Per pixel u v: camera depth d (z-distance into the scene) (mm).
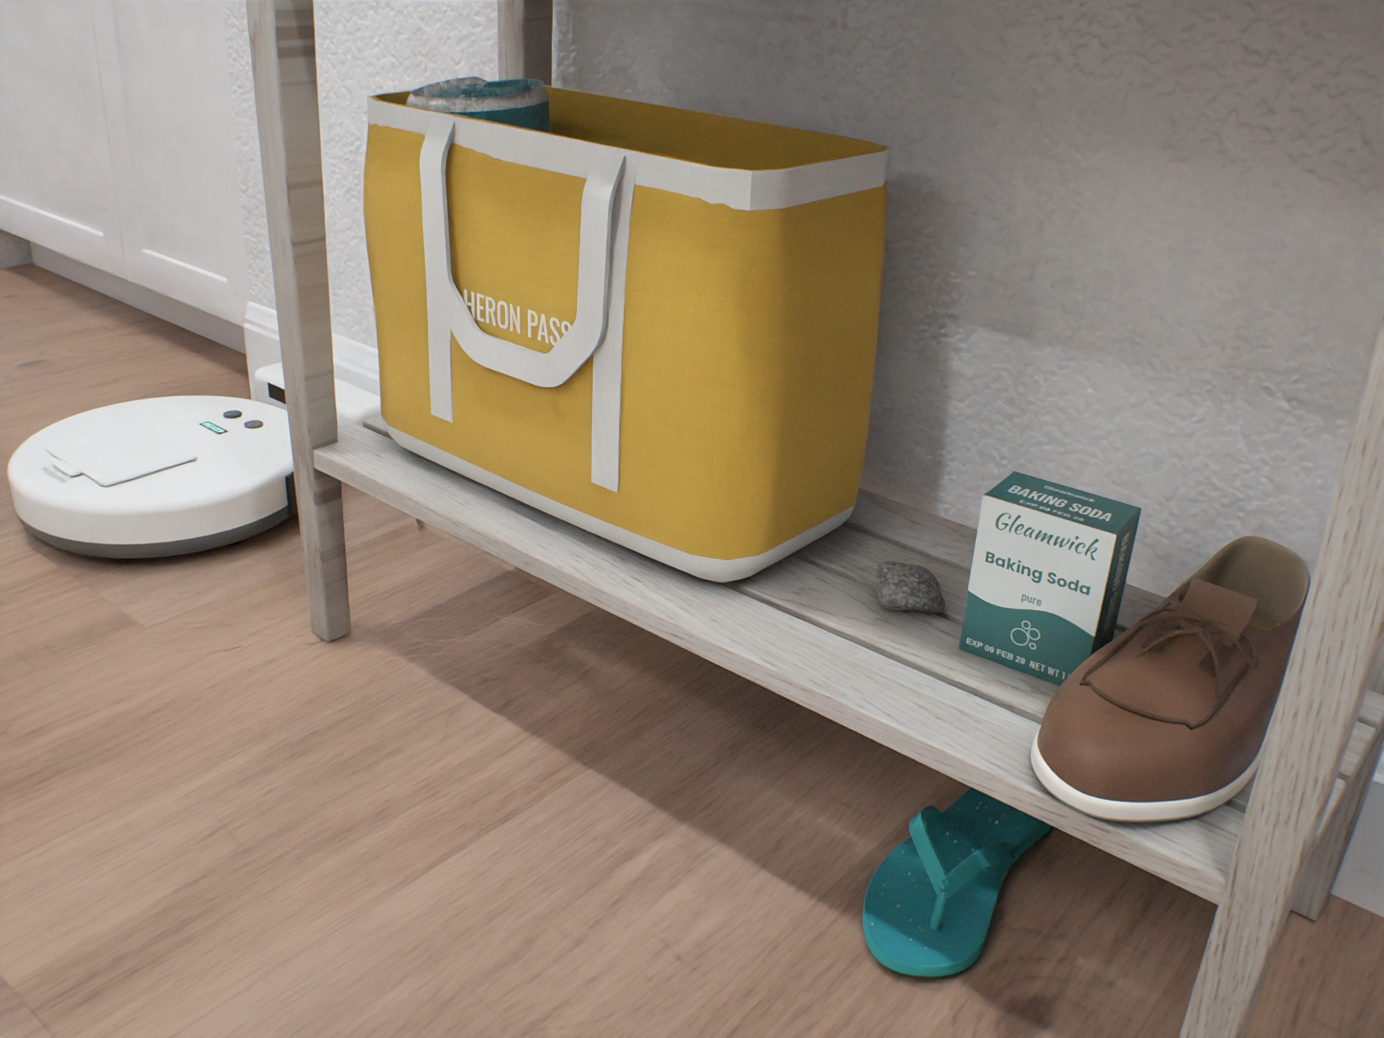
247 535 1315
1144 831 680
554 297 885
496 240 909
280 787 979
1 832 910
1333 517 552
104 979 793
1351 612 560
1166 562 951
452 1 1252
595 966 831
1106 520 768
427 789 988
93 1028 757
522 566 944
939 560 968
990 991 829
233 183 1620
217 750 1016
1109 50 861
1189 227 864
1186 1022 687
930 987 830
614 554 940
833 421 897
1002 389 996
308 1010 782
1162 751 671
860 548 971
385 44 1336
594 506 922
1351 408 832
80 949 814
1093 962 857
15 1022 756
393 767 1010
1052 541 776
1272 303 844
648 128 1021
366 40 1354
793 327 823
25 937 820
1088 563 767
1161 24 834
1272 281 840
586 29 1153
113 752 1004
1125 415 937
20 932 823
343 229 1484
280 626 1193
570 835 949
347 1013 782
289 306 1031
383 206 971
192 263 1762
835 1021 800
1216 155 838
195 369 1815
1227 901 647
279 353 1631
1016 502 785
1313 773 595
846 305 866
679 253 800
